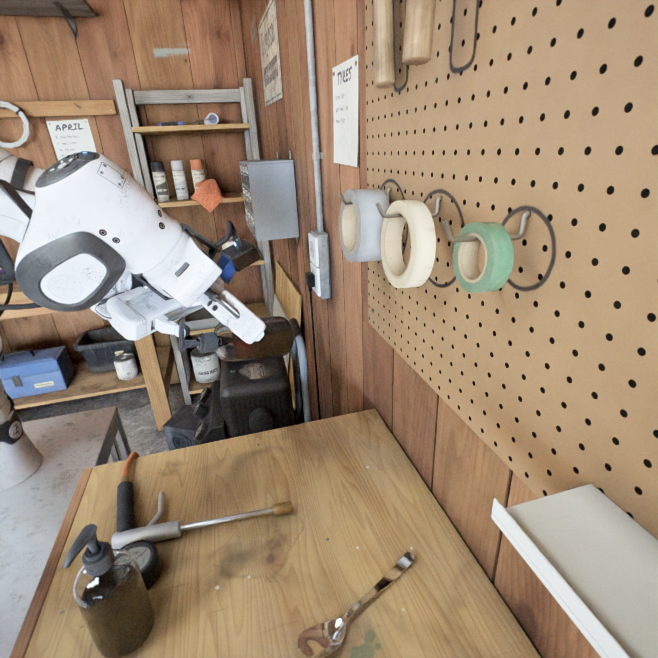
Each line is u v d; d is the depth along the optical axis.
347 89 0.821
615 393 0.305
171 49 2.204
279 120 1.592
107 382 2.336
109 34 2.111
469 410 0.508
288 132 1.459
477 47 0.394
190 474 0.785
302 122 1.234
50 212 0.426
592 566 0.274
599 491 0.331
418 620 0.525
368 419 0.917
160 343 2.746
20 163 0.674
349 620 0.528
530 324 0.381
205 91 2.281
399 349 0.697
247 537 0.650
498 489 0.520
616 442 0.311
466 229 0.367
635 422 0.293
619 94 0.269
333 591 0.564
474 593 0.553
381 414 0.926
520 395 0.410
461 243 0.377
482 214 0.425
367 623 0.524
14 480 0.887
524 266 0.377
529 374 0.393
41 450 0.994
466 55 0.412
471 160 0.429
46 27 2.036
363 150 0.791
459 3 0.410
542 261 0.355
